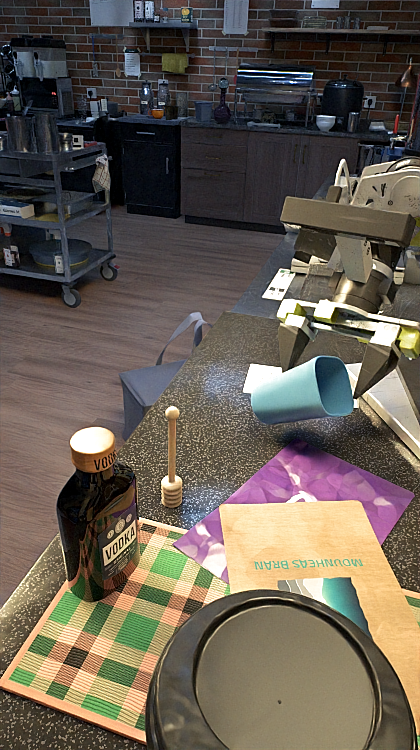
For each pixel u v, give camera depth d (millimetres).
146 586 430
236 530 483
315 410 535
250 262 3980
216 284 3563
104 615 406
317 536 483
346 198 575
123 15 4719
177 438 606
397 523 504
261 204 4531
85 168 4811
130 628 398
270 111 4580
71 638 389
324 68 4444
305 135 4160
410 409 644
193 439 606
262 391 587
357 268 566
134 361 2619
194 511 509
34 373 2489
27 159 2858
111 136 4882
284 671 179
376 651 183
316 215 509
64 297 3124
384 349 544
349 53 4340
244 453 587
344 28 4142
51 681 362
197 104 4428
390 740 156
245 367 753
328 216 502
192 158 4517
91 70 5040
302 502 521
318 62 4437
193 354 782
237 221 4728
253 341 824
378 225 478
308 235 603
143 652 382
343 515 507
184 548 462
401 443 612
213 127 4333
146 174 4842
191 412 652
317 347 814
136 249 4164
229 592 428
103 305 3200
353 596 426
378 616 412
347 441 612
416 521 507
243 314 912
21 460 1952
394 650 388
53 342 2765
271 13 4234
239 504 516
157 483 541
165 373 1948
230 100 4787
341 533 487
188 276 3678
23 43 4716
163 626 400
